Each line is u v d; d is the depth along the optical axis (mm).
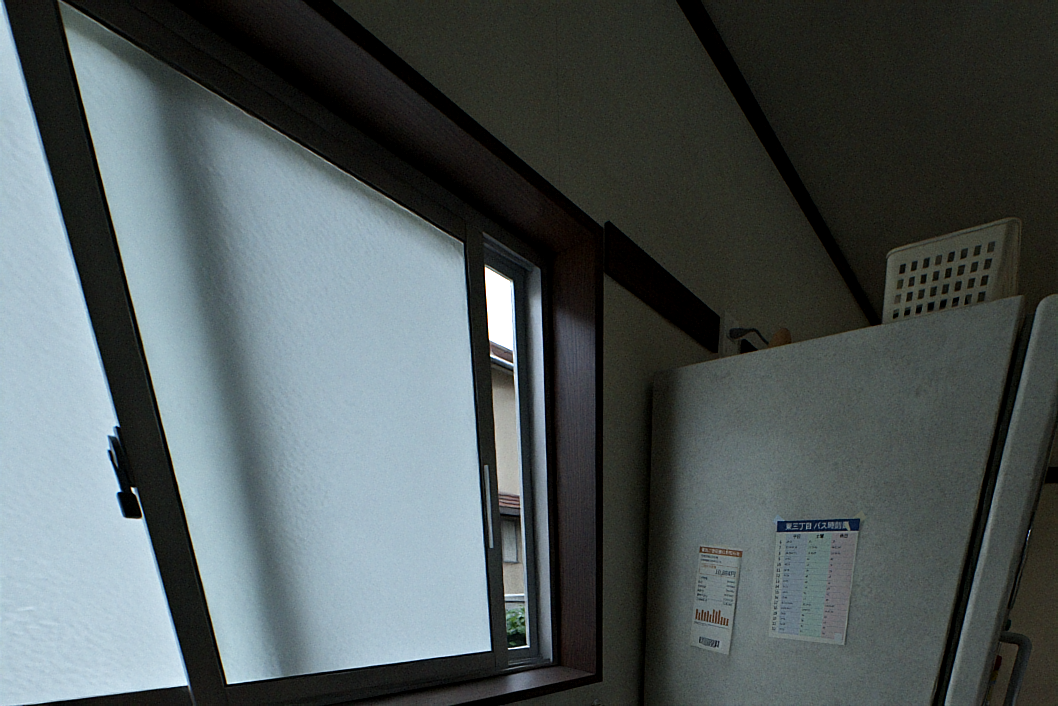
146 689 572
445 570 813
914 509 718
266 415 590
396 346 685
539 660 1021
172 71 479
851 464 755
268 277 566
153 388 512
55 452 486
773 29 865
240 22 482
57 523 496
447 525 800
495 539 870
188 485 550
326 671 702
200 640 582
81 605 520
